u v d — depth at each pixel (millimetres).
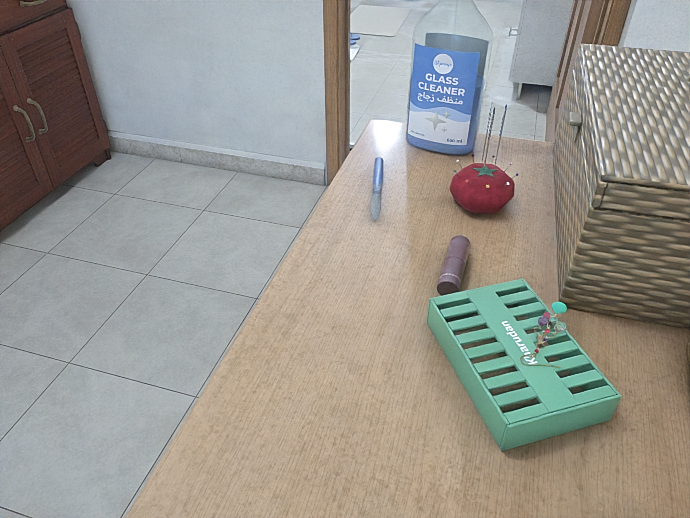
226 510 358
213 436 400
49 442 1510
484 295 471
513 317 451
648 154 439
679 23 1667
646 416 411
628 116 491
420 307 501
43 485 1415
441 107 678
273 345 467
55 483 1419
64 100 2333
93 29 2397
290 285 524
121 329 1832
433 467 381
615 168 422
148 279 2023
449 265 515
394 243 573
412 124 713
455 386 433
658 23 1683
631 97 523
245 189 2489
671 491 367
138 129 2652
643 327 481
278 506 360
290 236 2219
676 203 414
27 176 2221
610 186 420
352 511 357
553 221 602
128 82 2507
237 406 420
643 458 385
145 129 2639
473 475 376
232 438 399
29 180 2236
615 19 1788
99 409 1591
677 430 402
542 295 512
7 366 1714
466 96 661
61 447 1498
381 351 461
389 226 596
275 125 2414
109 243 2189
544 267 543
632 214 429
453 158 709
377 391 430
